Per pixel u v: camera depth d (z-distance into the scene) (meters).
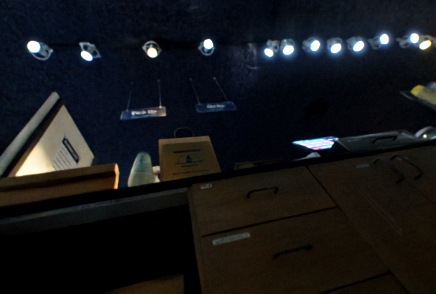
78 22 2.116
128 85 2.713
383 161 0.722
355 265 0.485
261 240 0.521
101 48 2.335
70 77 2.478
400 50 3.386
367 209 0.606
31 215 0.569
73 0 1.994
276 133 4.147
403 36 3.205
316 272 0.470
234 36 2.585
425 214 0.601
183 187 0.662
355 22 2.846
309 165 0.738
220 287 0.439
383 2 2.742
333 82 3.533
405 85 4.026
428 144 0.865
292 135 4.319
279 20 2.583
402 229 0.561
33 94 2.517
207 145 0.850
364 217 0.585
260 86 3.228
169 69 2.689
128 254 0.948
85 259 0.874
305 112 3.863
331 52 3.099
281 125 4.007
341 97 3.847
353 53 3.207
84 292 0.978
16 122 2.718
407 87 4.092
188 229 0.910
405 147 0.835
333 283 0.455
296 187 0.658
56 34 2.151
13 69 2.282
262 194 0.631
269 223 0.557
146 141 3.479
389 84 3.907
